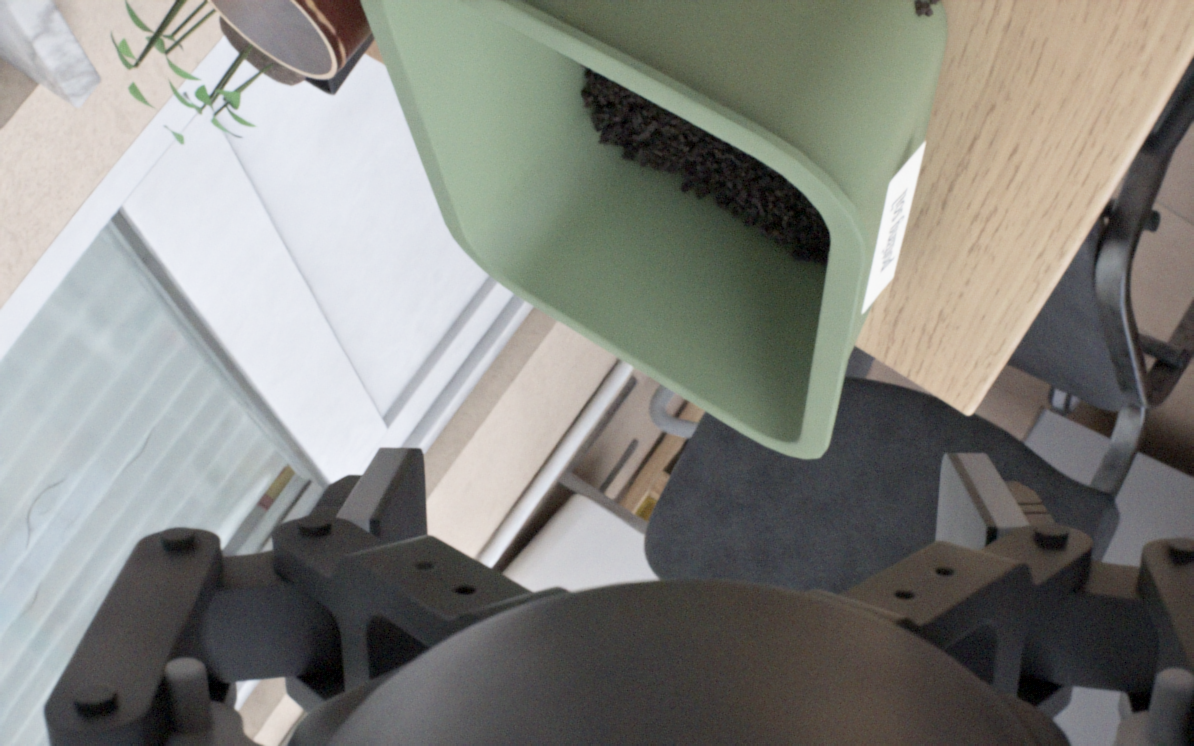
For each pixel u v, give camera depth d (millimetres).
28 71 708
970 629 162
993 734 105
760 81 418
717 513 1546
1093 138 467
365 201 1335
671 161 657
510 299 1836
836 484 1497
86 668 154
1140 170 1090
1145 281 1969
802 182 405
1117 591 183
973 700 109
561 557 2303
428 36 514
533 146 639
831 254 433
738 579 1509
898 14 436
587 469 2563
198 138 996
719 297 644
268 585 191
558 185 663
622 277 653
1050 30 434
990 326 633
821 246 642
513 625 114
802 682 99
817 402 547
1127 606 181
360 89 1201
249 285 1192
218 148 1028
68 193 801
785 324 635
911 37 438
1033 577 177
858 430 1508
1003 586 167
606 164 668
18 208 765
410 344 1650
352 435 1605
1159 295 1974
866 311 590
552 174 661
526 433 2046
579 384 2159
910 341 700
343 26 528
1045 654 188
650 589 114
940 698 105
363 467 1695
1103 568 191
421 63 522
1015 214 541
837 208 405
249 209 1120
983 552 173
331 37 525
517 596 163
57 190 790
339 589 179
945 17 454
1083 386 1297
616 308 650
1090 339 1201
